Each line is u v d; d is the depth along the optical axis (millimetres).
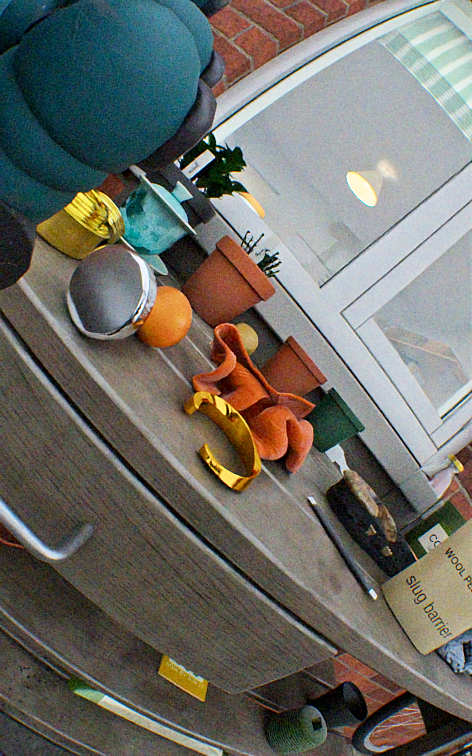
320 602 184
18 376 164
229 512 176
